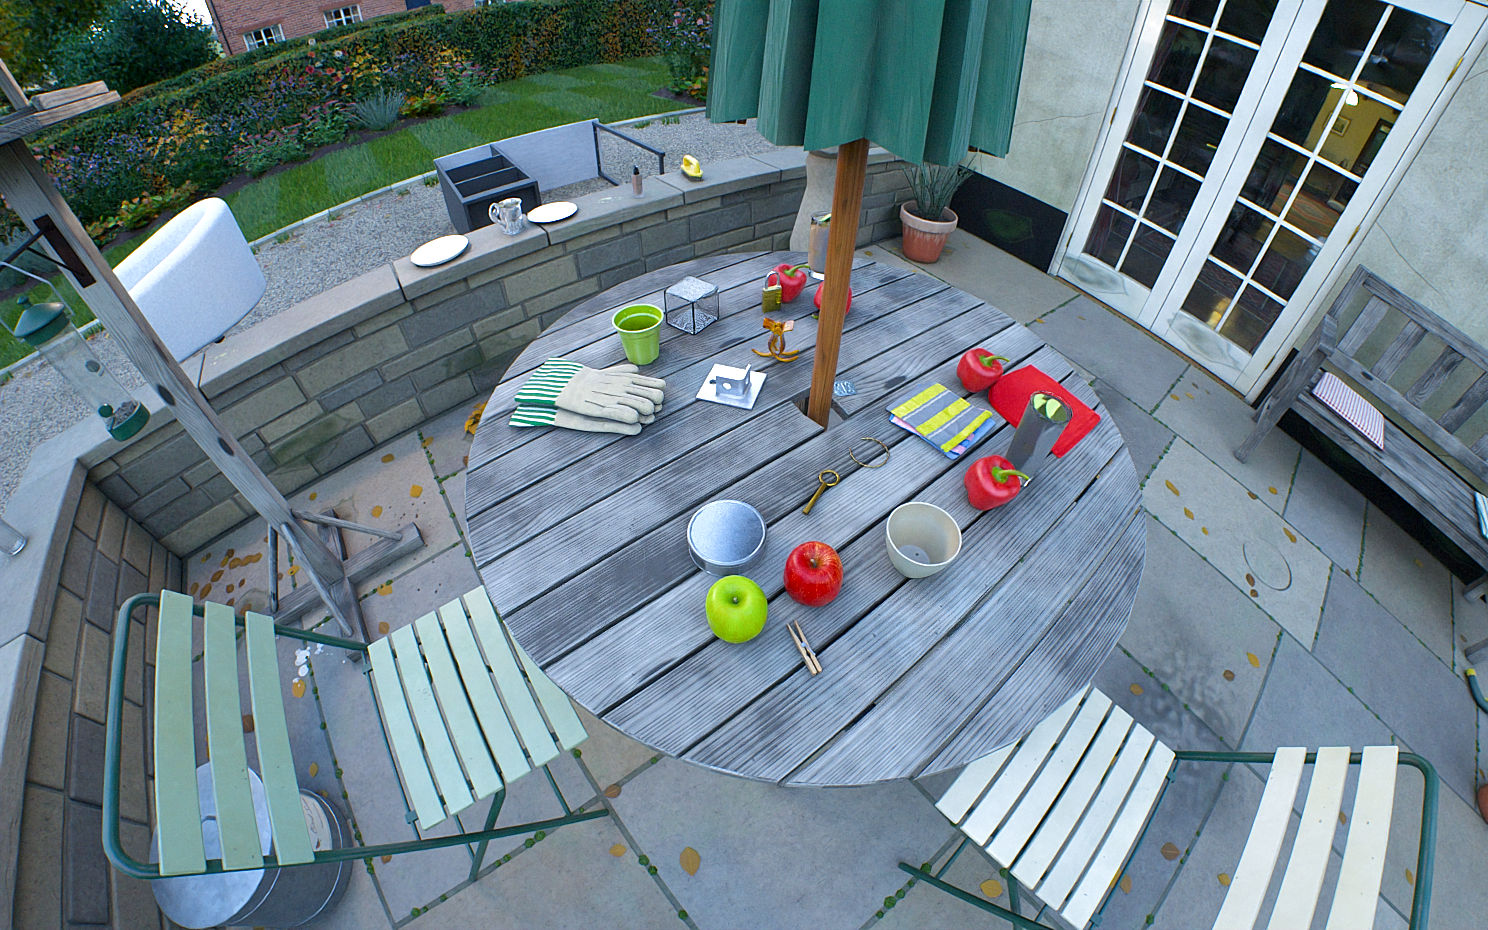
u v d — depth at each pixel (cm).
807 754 56.2
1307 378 161.0
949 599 69.8
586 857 102.3
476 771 73.0
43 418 164.7
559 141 299.9
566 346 100.9
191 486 129.2
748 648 64.1
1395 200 135.1
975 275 281.6
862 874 103.9
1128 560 75.0
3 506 127.6
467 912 90.5
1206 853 102.1
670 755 55.8
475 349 183.6
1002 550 75.3
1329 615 148.4
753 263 125.4
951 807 74.5
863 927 96.4
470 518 74.1
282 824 47.8
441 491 164.7
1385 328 159.1
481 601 92.4
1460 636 140.4
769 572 71.2
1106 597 70.7
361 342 150.8
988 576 72.3
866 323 111.7
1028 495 82.4
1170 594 154.0
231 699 52.9
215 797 42.5
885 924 96.7
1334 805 48.4
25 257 255.8
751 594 61.7
